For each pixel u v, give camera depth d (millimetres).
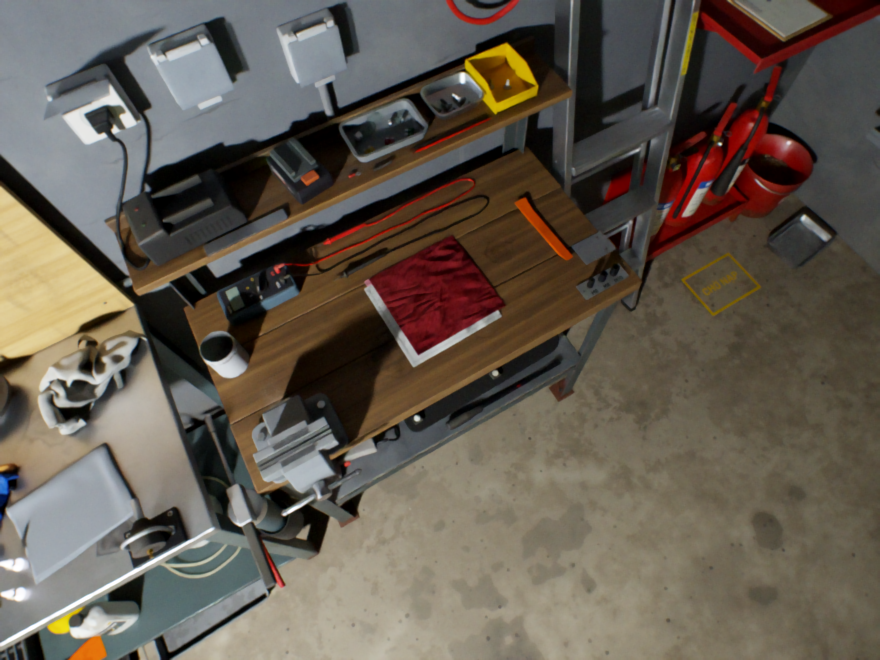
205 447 1760
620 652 1602
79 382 1099
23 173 875
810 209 2265
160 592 1576
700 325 2053
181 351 1406
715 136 1777
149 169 990
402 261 1274
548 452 1868
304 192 990
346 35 977
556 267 1255
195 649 1644
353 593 1699
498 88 1129
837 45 1851
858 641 1585
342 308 1230
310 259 1289
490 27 1127
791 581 1664
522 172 1379
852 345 1995
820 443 1844
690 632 1617
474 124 1092
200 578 1590
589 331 1556
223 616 1680
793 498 1771
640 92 1599
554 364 1659
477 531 1766
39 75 774
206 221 946
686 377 1966
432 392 1136
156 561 968
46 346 1153
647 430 1888
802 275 2130
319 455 964
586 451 1865
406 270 1261
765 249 2187
